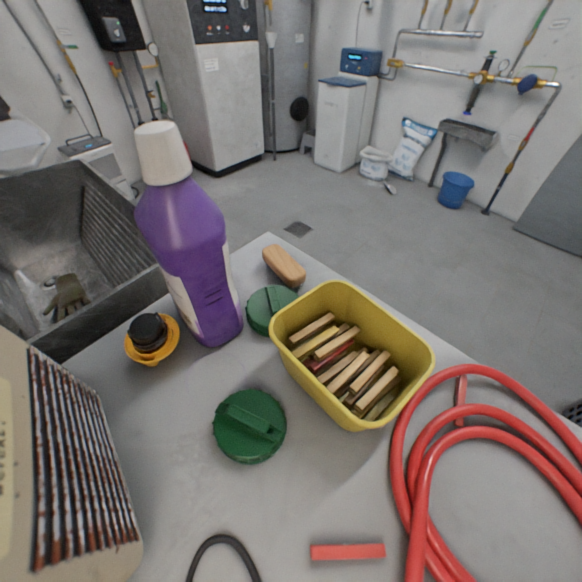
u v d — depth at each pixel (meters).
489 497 0.271
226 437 0.294
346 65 2.266
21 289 0.865
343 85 2.123
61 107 1.868
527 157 1.951
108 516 0.198
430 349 0.301
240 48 1.987
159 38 1.968
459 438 0.300
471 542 0.247
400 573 0.233
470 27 1.784
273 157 2.843
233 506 0.266
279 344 0.304
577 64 1.590
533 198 1.948
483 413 0.313
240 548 0.238
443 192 2.302
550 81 1.680
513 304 1.620
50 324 0.774
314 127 3.179
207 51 1.832
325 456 0.302
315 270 0.501
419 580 0.214
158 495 0.269
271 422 0.307
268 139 2.873
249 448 0.287
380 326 0.351
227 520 0.258
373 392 0.306
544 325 1.512
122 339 0.398
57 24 1.686
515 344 1.425
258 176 2.621
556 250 2.002
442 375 0.343
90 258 0.975
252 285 0.475
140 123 2.185
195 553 0.240
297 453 0.304
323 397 0.299
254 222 2.114
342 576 0.231
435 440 0.312
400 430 0.308
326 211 2.230
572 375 1.300
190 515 0.259
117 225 0.805
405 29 1.949
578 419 1.111
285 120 2.725
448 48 1.914
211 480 0.282
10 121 1.231
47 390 0.216
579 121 1.688
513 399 0.343
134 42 1.809
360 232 2.056
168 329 0.387
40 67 1.715
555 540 0.252
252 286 0.474
